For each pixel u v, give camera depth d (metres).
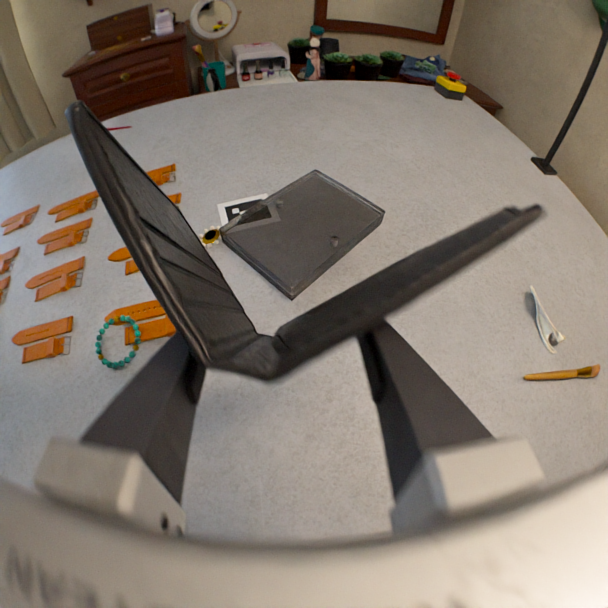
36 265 0.365
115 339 0.316
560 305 0.370
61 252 0.379
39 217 0.420
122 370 0.299
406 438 0.056
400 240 0.408
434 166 0.513
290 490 0.252
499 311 0.358
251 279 0.364
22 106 0.698
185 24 0.795
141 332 0.318
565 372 0.302
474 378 0.312
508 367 0.319
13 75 0.567
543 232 0.450
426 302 0.359
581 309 0.369
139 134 0.548
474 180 0.504
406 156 0.521
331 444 0.275
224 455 0.265
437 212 0.444
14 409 0.256
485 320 0.350
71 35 0.677
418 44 1.180
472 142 0.590
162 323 0.324
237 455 0.266
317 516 0.240
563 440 0.269
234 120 0.567
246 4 0.871
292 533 0.231
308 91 0.663
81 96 0.702
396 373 0.068
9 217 0.420
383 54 0.956
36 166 0.515
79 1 0.557
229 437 0.274
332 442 0.276
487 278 0.384
